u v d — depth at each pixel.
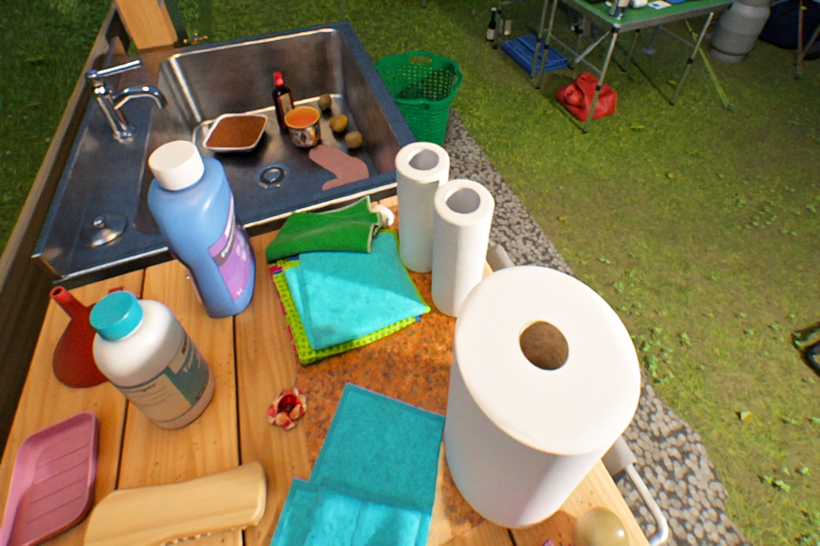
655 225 1.771
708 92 2.509
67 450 0.476
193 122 1.259
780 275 1.590
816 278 1.579
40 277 0.776
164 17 1.289
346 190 0.776
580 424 0.294
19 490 0.445
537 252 1.673
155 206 0.483
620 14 1.853
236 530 0.428
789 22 2.802
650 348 1.391
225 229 0.531
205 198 0.493
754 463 1.157
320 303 0.576
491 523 0.430
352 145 1.174
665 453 1.174
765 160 2.064
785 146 2.140
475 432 0.332
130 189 0.782
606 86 2.354
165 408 0.457
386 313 0.566
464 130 2.254
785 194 1.896
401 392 0.521
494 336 0.341
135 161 0.839
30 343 0.712
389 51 2.914
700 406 1.262
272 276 0.636
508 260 0.711
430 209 0.559
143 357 0.407
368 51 2.916
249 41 1.220
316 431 0.491
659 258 1.650
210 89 1.246
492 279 0.379
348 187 0.782
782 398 1.277
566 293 0.369
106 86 0.839
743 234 1.733
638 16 1.883
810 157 2.067
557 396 0.307
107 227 0.706
